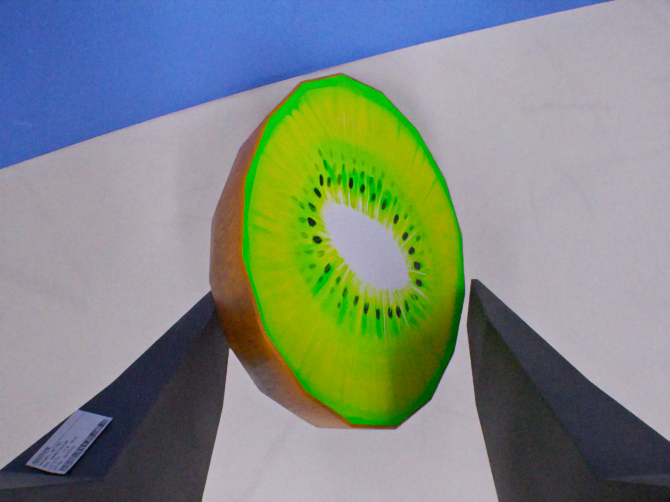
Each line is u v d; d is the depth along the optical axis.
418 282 0.116
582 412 0.083
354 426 0.100
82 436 0.080
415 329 0.113
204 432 0.110
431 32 0.124
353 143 0.112
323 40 0.128
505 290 0.142
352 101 0.114
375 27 0.126
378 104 0.118
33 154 0.147
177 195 0.149
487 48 0.128
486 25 0.122
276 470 0.166
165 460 0.092
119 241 0.155
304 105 0.107
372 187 0.113
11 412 0.178
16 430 0.179
